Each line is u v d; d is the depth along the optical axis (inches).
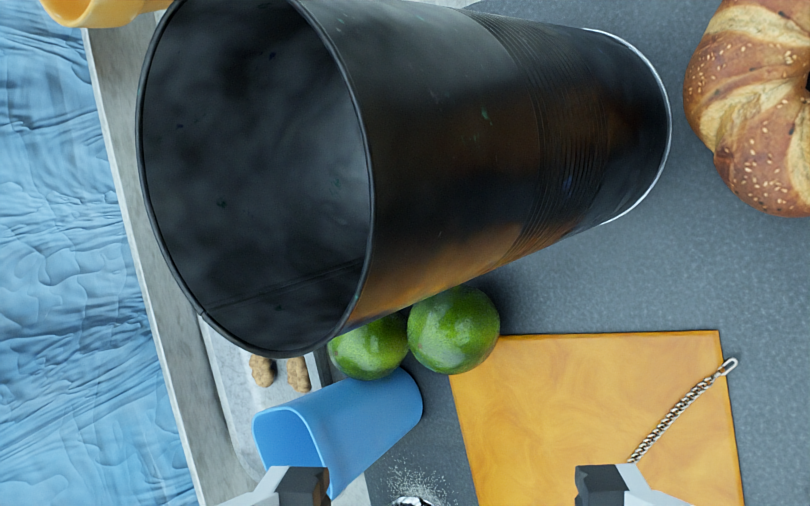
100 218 30.66
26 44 28.35
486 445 15.30
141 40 21.78
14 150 28.37
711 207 10.72
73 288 29.22
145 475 31.46
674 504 4.99
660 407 12.12
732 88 8.86
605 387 12.80
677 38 10.42
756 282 10.51
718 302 11.01
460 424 15.70
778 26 8.37
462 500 16.39
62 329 29.06
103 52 20.69
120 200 21.22
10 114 28.08
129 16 16.01
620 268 12.06
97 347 30.86
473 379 15.07
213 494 22.99
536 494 14.64
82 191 30.43
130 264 31.42
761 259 10.38
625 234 11.83
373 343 14.45
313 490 5.59
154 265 21.80
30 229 27.88
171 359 22.08
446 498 16.77
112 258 30.73
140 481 31.21
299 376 20.44
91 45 20.37
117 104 21.03
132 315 31.75
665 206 11.23
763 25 8.48
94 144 30.92
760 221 10.25
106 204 31.12
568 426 13.61
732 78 8.82
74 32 29.83
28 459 27.83
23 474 27.49
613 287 12.24
